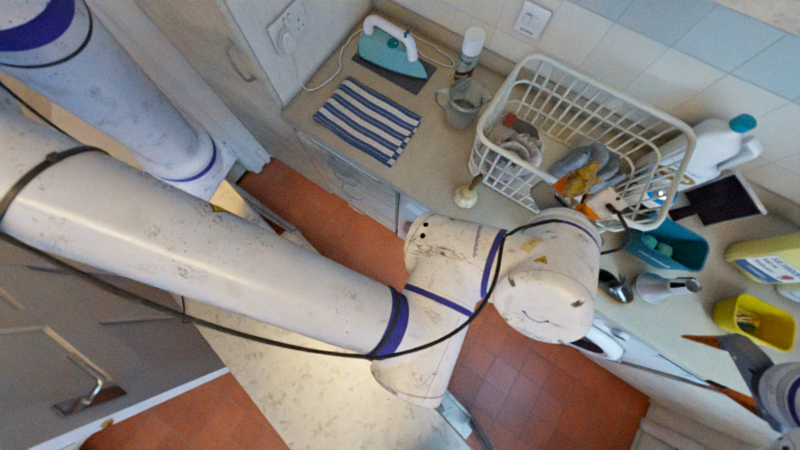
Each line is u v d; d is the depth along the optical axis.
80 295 1.033
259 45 0.783
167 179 0.638
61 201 0.190
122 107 0.392
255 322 0.841
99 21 0.327
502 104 0.875
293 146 1.335
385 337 0.298
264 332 0.834
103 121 0.401
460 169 0.934
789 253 0.714
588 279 0.287
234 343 0.826
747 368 0.426
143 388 0.796
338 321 0.277
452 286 0.339
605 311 0.816
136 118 0.424
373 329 0.293
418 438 0.762
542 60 0.781
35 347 0.734
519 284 0.293
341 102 0.992
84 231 0.197
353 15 1.047
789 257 0.718
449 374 0.335
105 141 1.107
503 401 1.562
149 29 1.004
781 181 0.810
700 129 0.730
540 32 0.838
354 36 1.080
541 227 0.356
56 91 0.327
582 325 0.274
